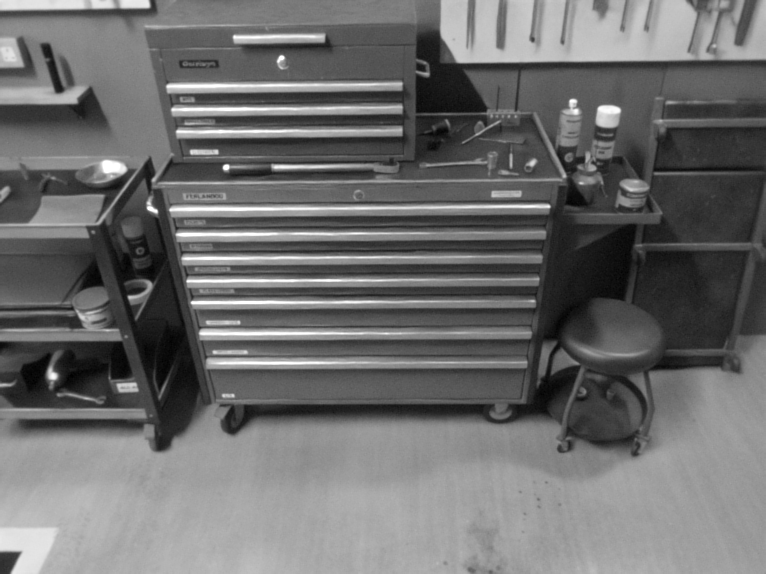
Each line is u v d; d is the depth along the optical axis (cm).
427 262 178.1
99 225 169.4
